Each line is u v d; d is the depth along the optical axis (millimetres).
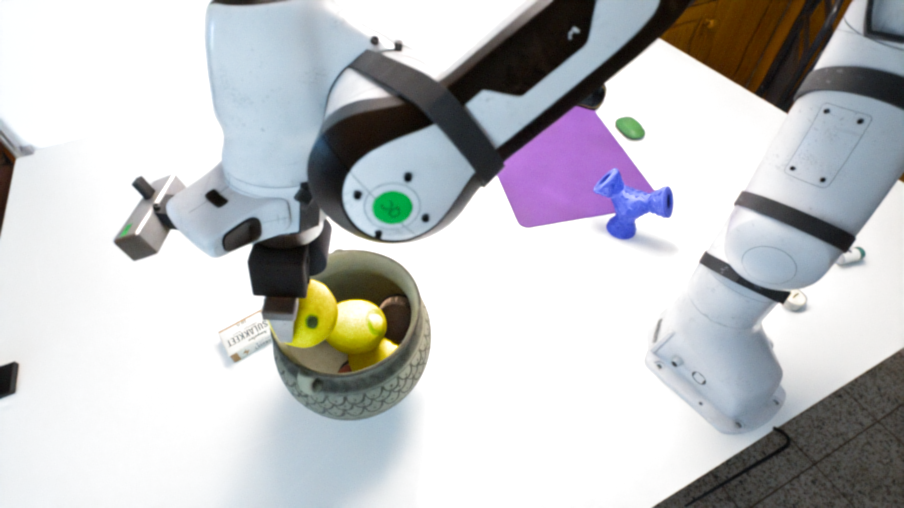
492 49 241
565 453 673
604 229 960
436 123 247
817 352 772
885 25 365
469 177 277
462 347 788
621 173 1067
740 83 2279
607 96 1284
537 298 851
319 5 296
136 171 1100
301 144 341
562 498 635
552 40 241
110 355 784
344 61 322
